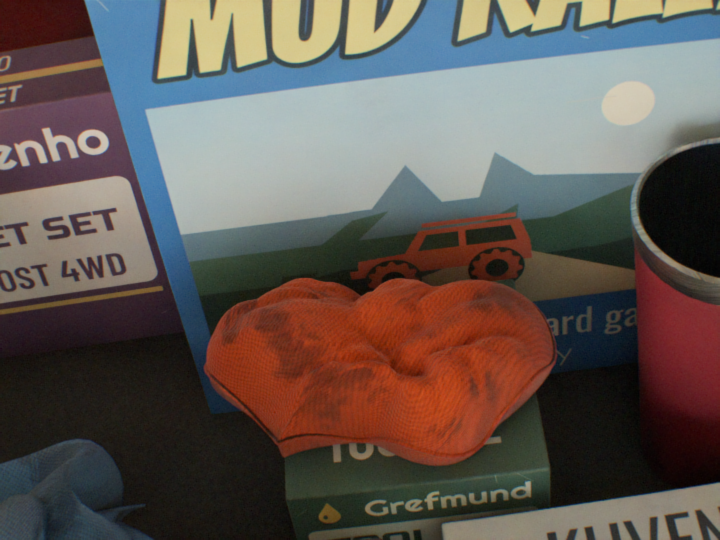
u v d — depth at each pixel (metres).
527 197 0.683
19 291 0.809
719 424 0.654
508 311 0.637
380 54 0.613
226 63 0.612
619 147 0.661
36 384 0.831
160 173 0.658
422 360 0.621
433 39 0.608
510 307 0.640
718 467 0.685
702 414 0.652
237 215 0.681
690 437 0.672
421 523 0.645
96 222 0.774
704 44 0.617
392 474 0.628
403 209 0.684
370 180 0.669
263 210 0.679
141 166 0.654
